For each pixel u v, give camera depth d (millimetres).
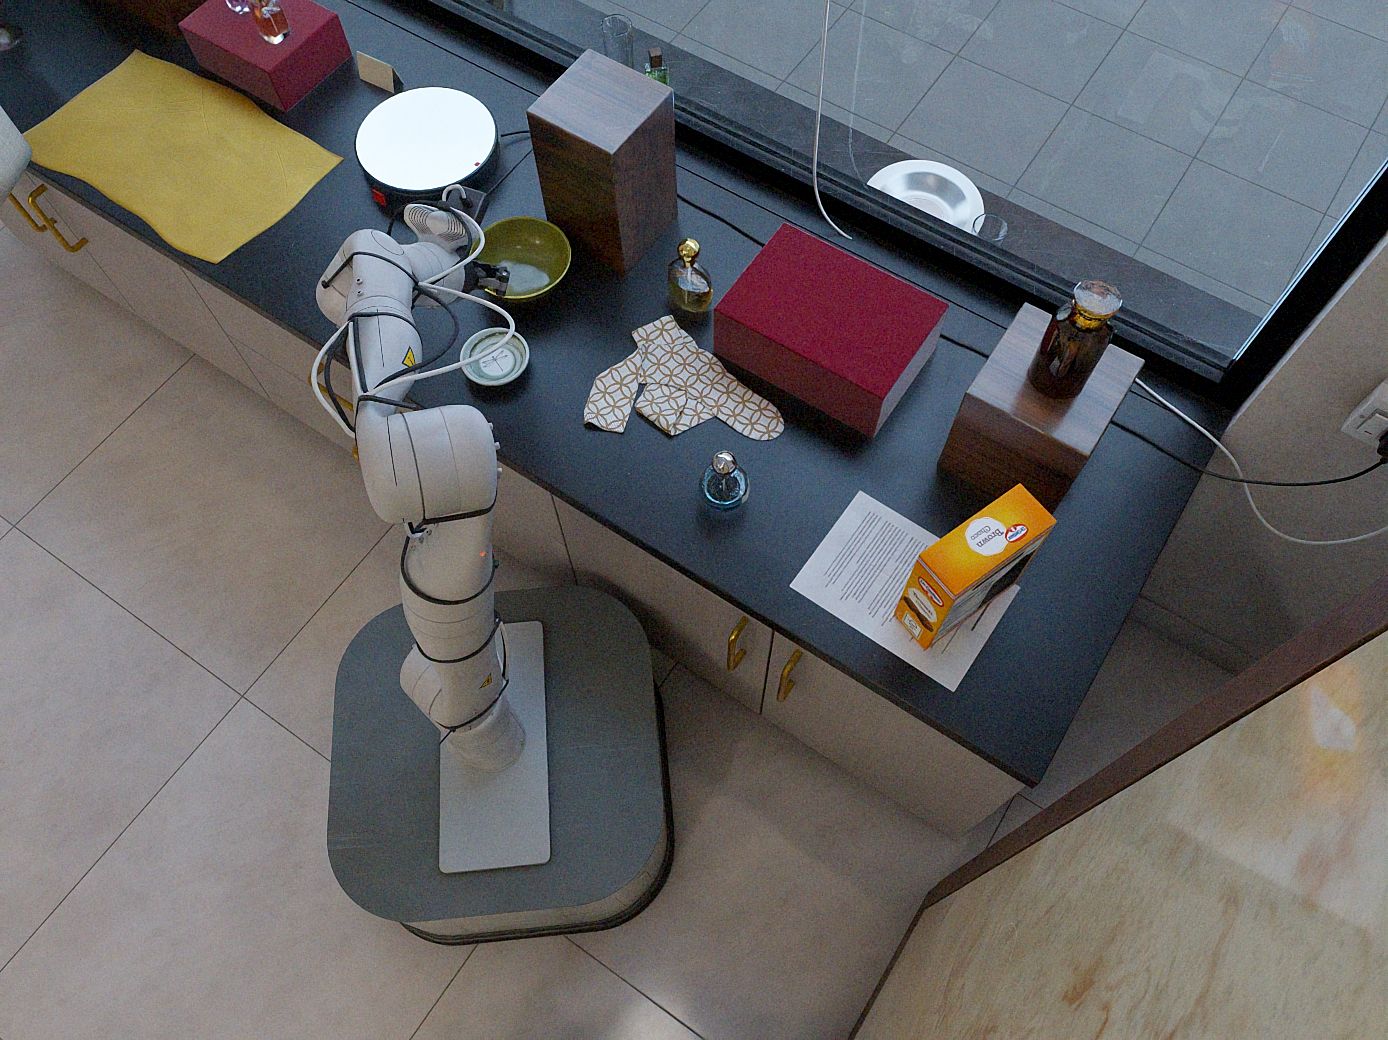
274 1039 1619
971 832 1742
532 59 1732
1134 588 1332
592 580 1698
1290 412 1328
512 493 1581
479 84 1733
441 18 1788
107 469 2061
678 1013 1628
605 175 1384
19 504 2029
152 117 1708
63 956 1674
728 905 1696
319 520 2007
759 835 1743
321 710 1844
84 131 1695
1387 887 375
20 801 1781
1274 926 443
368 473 858
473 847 1440
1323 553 1492
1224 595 1700
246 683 1867
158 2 1723
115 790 1788
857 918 1685
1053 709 1265
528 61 1742
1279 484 1346
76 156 1672
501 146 1673
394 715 1532
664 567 1441
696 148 1667
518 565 1961
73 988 1653
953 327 1510
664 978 1650
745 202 1616
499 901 1419
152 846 1747
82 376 2157
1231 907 497
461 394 1470
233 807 1773
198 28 1683
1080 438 1220
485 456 878
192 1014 1635
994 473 1345
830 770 1789
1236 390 1412
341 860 1444
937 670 1287
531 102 1714
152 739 1825
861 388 1351
